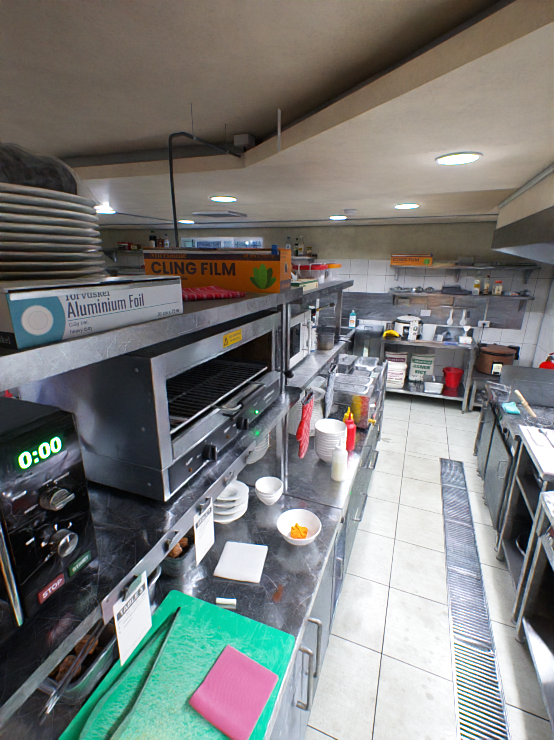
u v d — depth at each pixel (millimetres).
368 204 2994
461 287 4744
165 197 2737
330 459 1799
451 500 2922
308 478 1716
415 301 4989
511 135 1303
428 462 3446
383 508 2812
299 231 5299
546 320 4385
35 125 1718
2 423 550
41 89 1342
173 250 1211
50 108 1512
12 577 489
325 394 1928
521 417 2401
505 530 2282
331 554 1511
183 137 1834
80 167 2128
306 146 1424
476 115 1117
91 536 660
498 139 1345
